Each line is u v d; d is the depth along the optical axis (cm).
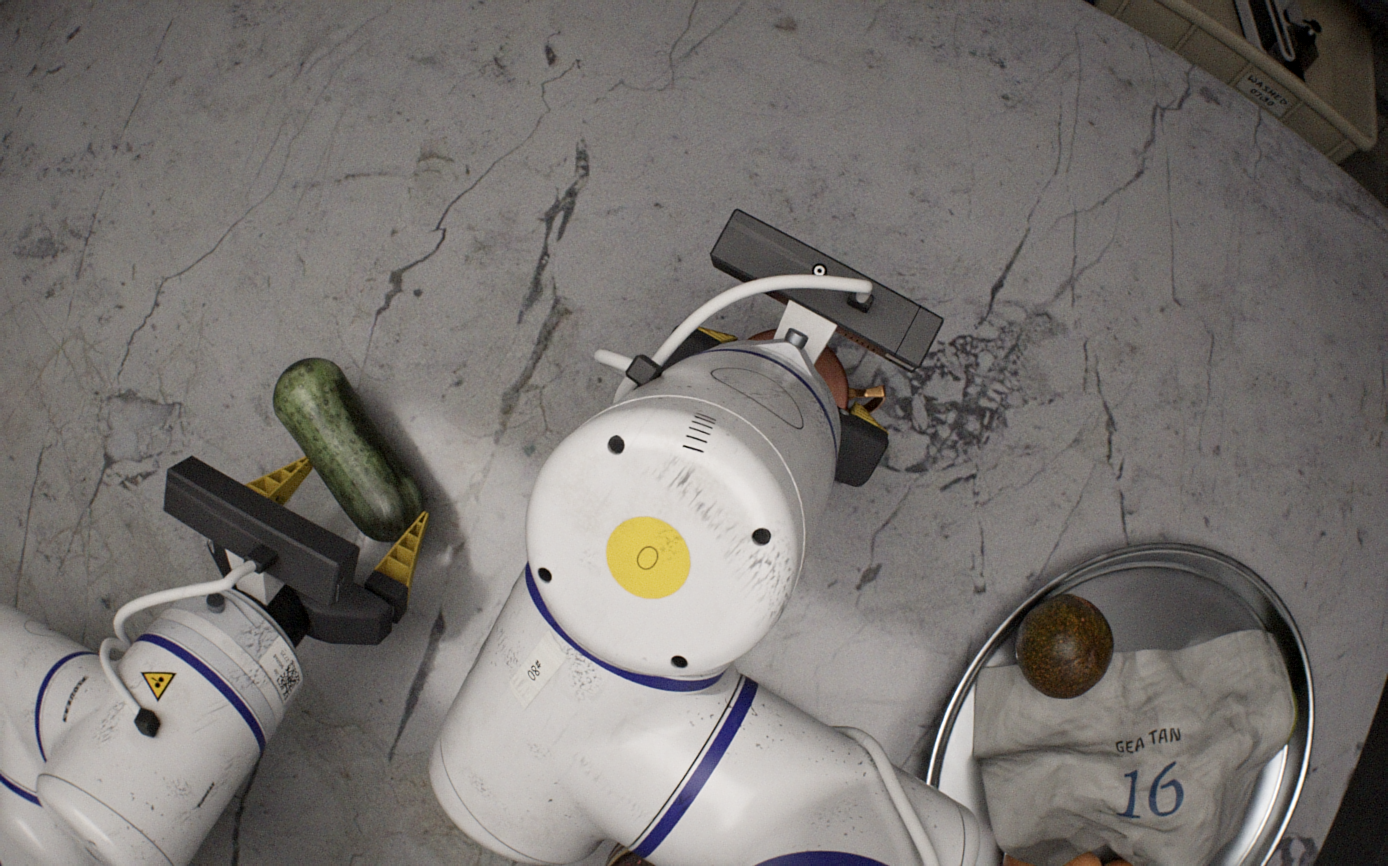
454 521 71.1
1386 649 68.0
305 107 78.8
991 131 78.3
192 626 48.1
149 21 81.7
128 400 73.0
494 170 77.2
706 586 32.8
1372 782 131.3
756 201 76.7
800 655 69.1
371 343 74.1
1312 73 142.9
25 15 83.4
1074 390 73.4
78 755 39.2
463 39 80.1
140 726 41.4
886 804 38.8
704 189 76.9
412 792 66.7
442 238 76.0
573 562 33.9
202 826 43.3
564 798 40.5
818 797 38.8
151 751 41.6
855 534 71.0
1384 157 176.1
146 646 46.5
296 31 80.7
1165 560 69.4
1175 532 70.9
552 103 78.6
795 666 68.9
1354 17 132.5
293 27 80.8
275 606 53.6
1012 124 78.5
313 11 81.1
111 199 77.2
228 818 65.7
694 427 32.3
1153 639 69.0
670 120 78.2
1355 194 78.3
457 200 76.7
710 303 44.5
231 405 73.0
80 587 69.5
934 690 68.5
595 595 33.9
